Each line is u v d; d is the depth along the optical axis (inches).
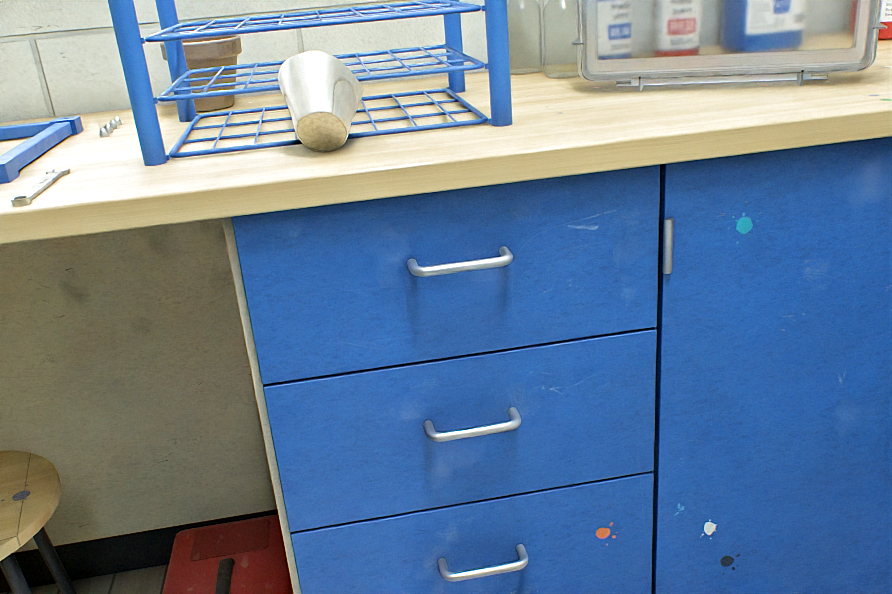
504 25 34.08
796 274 35.58
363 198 30.35
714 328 35.90
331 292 32.41
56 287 53.80
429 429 34.56
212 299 55.85
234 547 53.33
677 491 38.89
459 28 44.54
